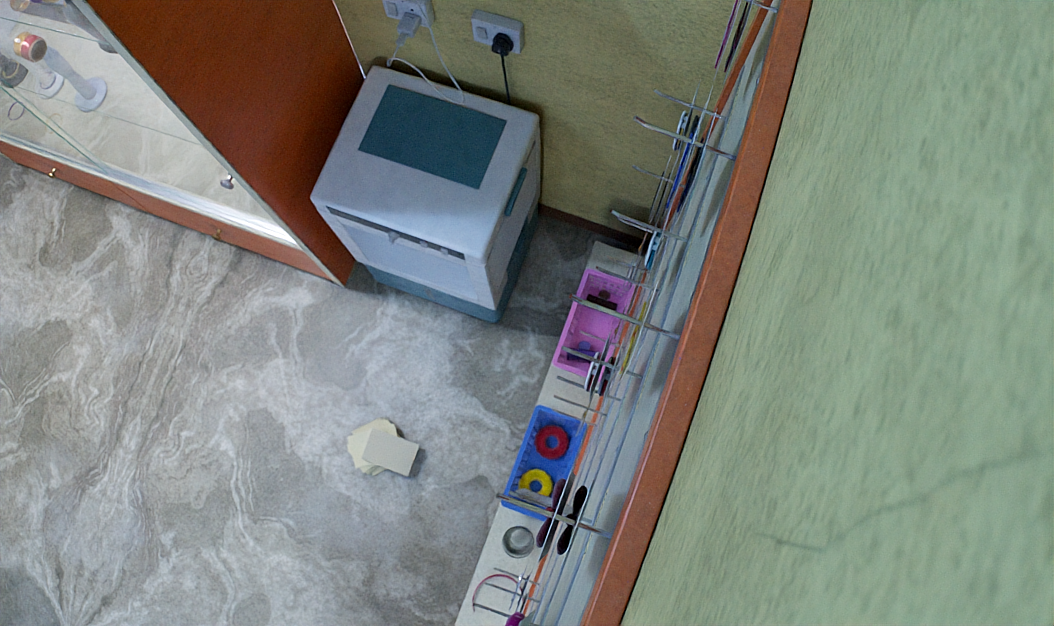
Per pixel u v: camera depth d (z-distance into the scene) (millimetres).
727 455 412
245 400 2469
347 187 1769
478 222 1749
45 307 2537
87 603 2327
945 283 203
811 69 547
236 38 1335
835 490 236
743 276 566
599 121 1806
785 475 295
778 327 398
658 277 1392
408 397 2470
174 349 2504
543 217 2586
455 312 2524
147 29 1070
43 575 2343
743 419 405
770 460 325
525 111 1805
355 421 2455
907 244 244
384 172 1775
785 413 328
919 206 242
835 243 338
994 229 180
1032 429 135
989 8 217
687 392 571
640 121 712
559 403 2004
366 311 2526
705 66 1425
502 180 1769
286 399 2470
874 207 294
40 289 2550
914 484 181
